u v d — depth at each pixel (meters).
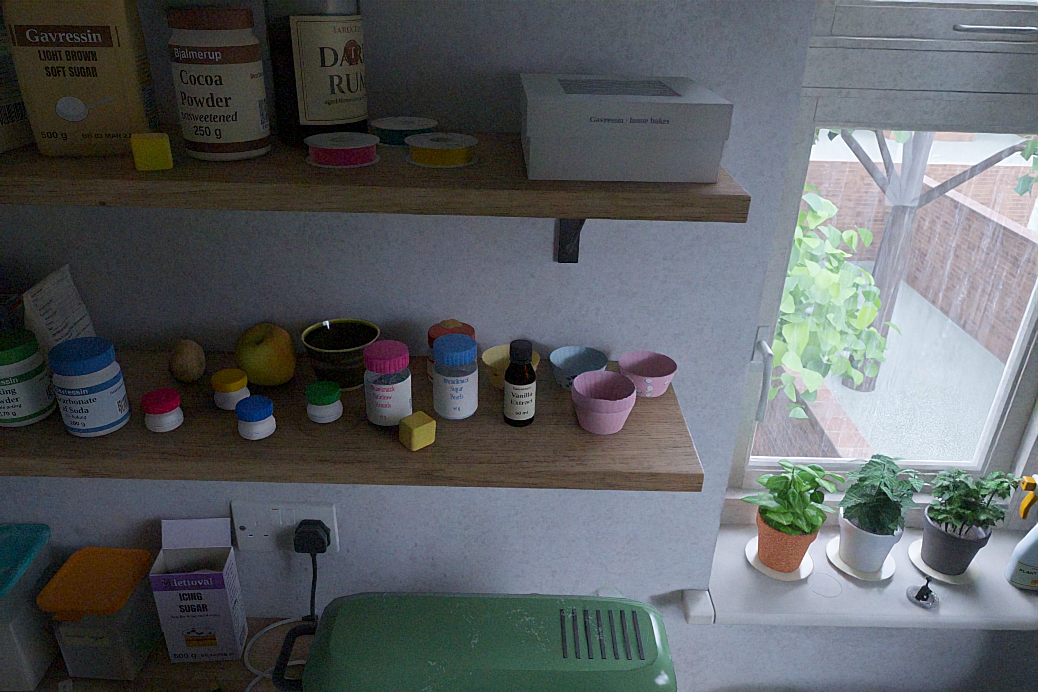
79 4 0.635
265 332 0.860
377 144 0.761
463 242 0.895
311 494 1.062
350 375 0.853
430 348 0.888
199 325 0.945
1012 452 1.242
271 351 0.841
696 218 0.633
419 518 1.081
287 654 0.745
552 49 0.798
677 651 1.199
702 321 0.940
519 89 0.817
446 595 0.774
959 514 1.125
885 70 0.948
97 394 0.760
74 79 0.655
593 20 0.785
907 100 0.993
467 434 0.802
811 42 0.933
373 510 1.075
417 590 1.143
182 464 0.748
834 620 1.100
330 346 0.903
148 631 1.089
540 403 0.863
